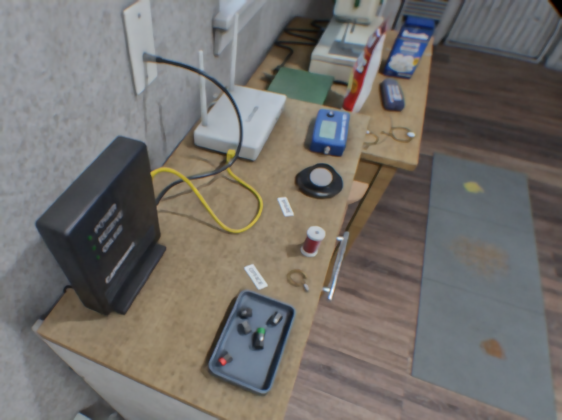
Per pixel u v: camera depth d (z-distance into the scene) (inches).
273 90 35.58
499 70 100.09
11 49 12.95
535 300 56.33
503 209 68.05
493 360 50.77
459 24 104.26
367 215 40.27
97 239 14.26
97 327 17.97
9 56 12.98
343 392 48.81
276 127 27.67
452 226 65.73
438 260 61.26
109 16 17.07
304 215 22.19
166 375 16.49
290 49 45.22
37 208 17.15
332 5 89.73
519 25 98.19
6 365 19.05
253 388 15.46
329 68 39.29
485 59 103.97
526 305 55.84
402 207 69.02
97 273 15.23
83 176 13.98
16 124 14.32
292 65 43.17
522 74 98.84
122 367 16.75
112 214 14.68
